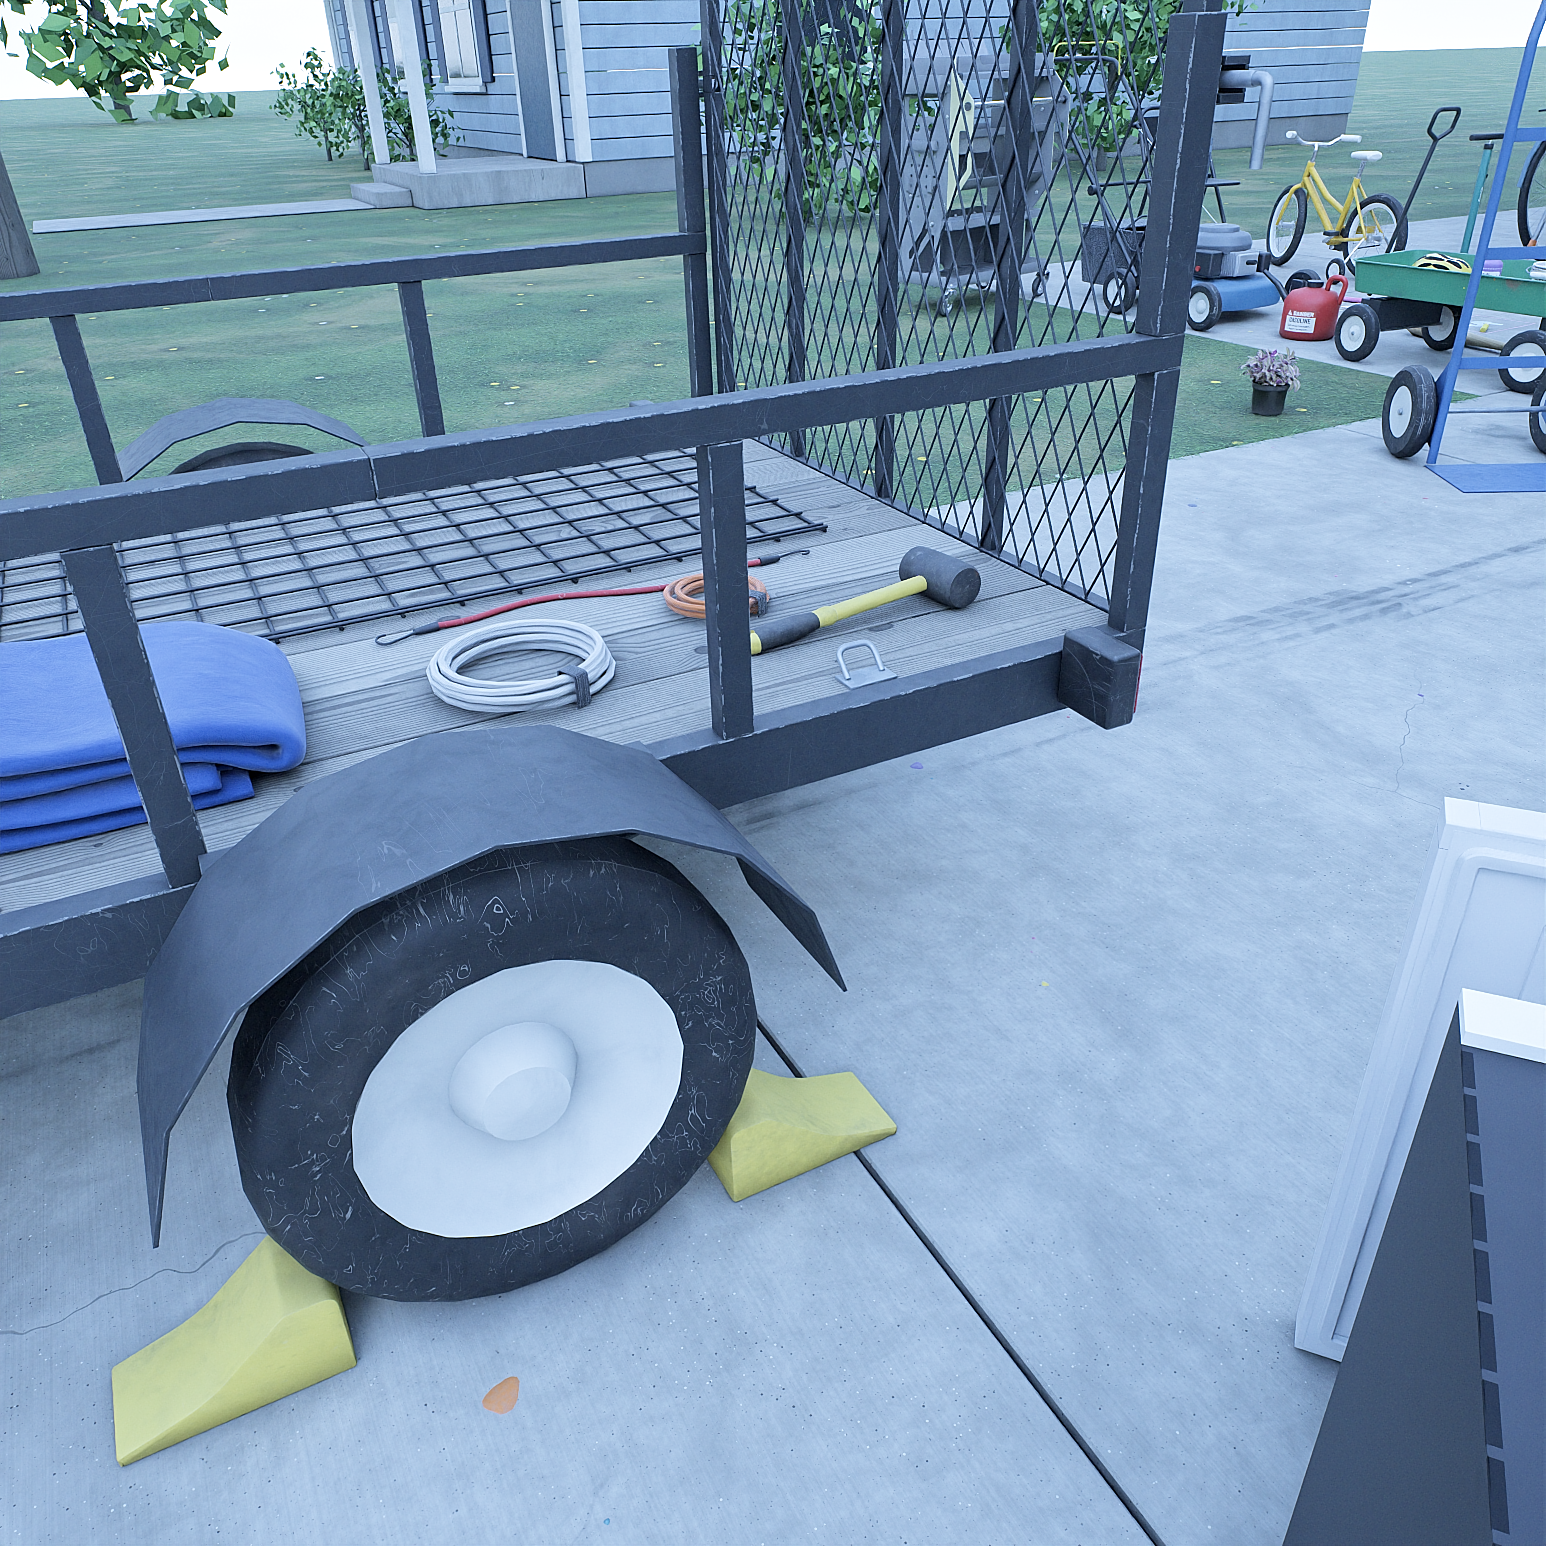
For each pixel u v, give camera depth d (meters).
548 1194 1.166
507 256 2.064
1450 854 0.838
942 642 1.437
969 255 6.122
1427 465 3.415
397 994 0.959
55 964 1.016
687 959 1.082
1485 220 3.095
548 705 1.301
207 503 0.918
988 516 1.684
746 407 1.087
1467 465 3.404
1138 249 1.318
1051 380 1.228
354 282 1.974
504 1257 1.143
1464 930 0.859
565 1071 1.092
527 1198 1.159
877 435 1.876
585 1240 1.179
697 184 2.158
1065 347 1.237
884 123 1.670
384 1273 1.077
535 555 1.737
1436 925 0.866
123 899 1.024
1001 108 5.825
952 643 1.433
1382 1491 0.618
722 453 1.096
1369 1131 0.968
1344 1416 0.770
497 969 1.003
